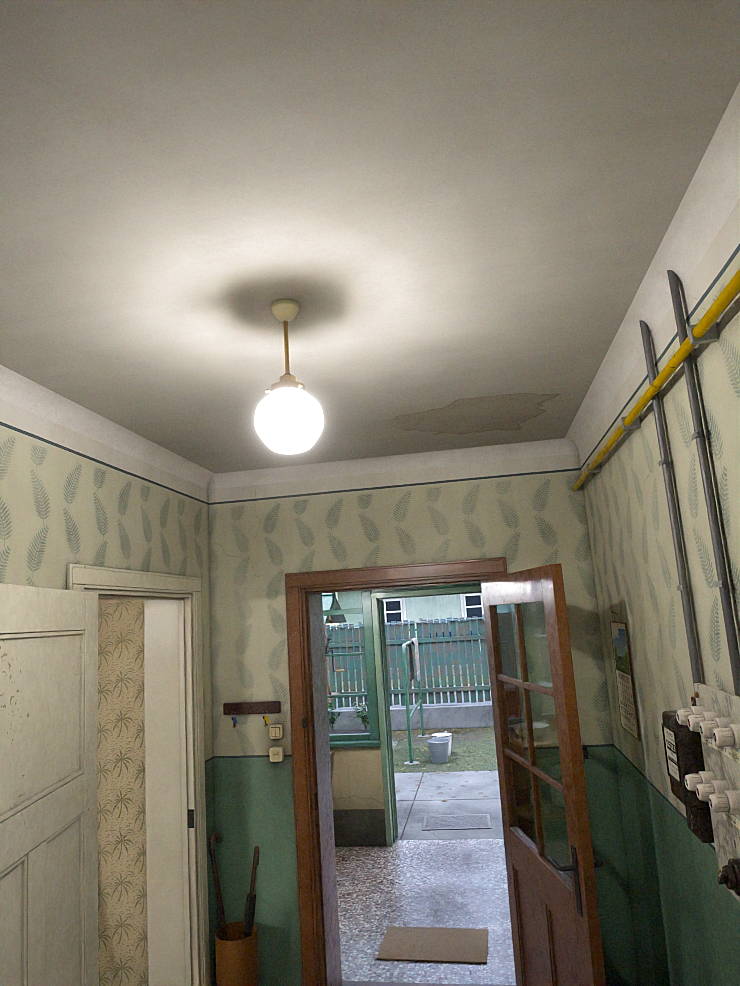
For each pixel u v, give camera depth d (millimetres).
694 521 1635
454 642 10738
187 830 2997
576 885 2110
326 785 3427
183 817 3009
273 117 1032
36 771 1786
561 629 2212
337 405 2491
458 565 3234
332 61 931
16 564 1999
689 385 1509
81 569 2303
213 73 938
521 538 3222
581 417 2837
